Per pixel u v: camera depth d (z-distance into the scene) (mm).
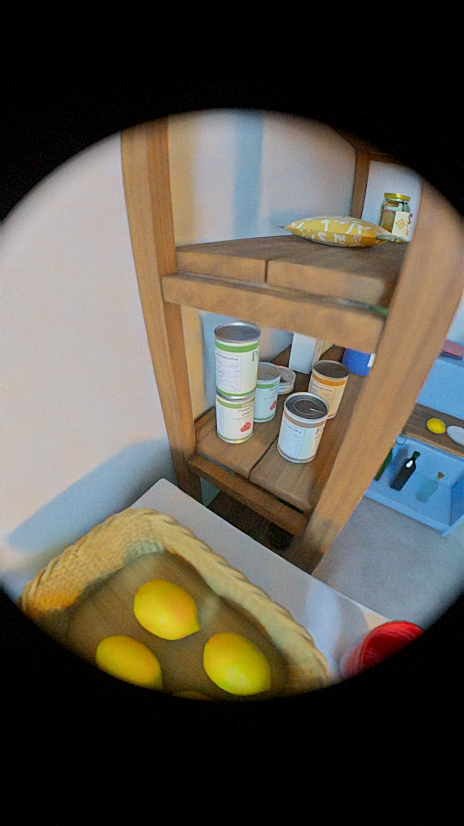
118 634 268
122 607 294
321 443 519
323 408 436
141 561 342
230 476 483
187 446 492
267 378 513
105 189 256
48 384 292
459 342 967
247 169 423
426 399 1161
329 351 848
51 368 289
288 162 513
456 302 152
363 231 347
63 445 338
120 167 256
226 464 494
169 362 372
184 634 254
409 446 1330
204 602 304
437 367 1065
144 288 322
